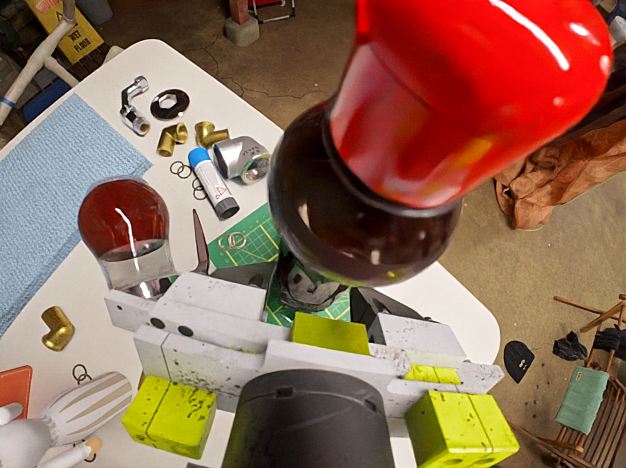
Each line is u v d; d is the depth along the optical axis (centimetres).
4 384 18.1
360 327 8.8
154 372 8.4
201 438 7.3
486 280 123.7
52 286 24.3
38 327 23.0
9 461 9.6
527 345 116.0
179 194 28.3
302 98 143.8
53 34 69.3
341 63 154.6
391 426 8.9
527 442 102.2
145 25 153.9
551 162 113.4
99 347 23.2
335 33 162.8
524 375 111.6
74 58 131.0
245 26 142.3
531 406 107.4
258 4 160.4
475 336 26.7
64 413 14.6
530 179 116.2
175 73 33.0
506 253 128.9
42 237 23.6
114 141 27.2
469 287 122.0
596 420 106.3
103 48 134.9
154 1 162.1
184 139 29.8
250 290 10.9
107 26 152.3
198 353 7.6
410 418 7.9
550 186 109.5
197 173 27.0
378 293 15.1
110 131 27.5
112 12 156.9
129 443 21.0
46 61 71.0
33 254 23.0
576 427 73.0
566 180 108.3
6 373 18.5
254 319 9.5
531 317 120.3
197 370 7.9
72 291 24.4
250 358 7.9
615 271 133.4
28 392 20.8
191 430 7.2
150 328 7.9
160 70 33.0
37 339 22.6
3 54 112.0
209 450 21.7
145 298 10.8
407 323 11.0
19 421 11.6
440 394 7.4
